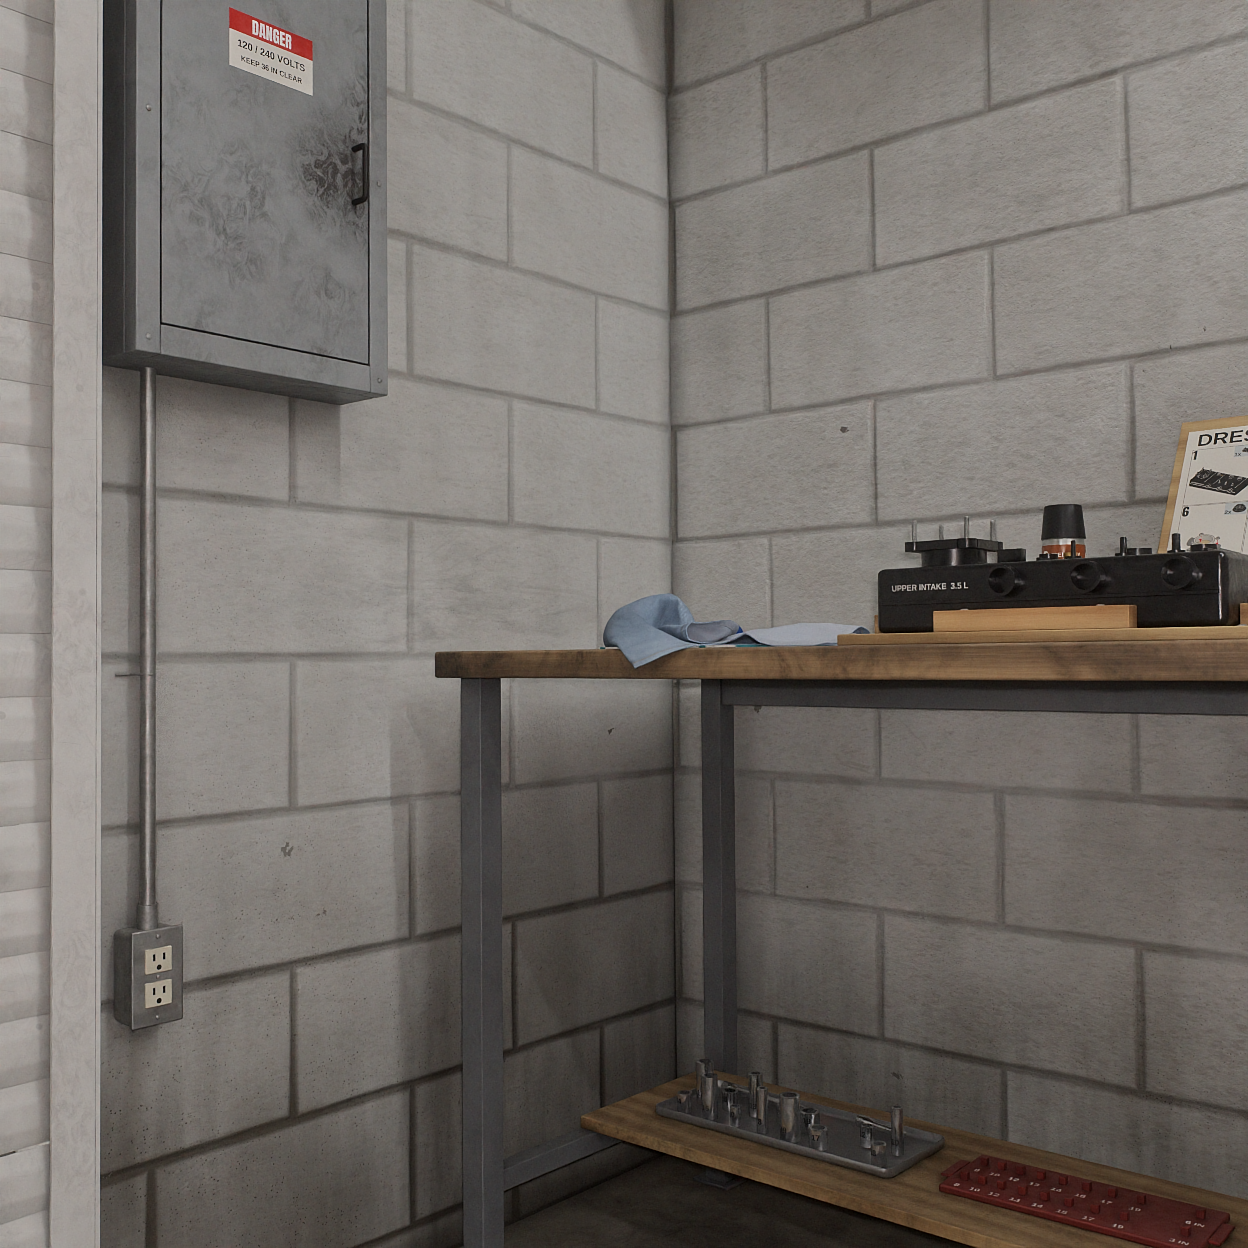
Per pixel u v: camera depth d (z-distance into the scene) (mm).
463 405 2019
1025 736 1955
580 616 2203
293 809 1774
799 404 2221
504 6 2105
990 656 1296
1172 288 1827
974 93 2023
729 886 2228
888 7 2122
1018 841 1959
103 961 1567
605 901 2237
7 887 1424
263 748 1738
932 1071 2045
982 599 1353
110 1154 1568
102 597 1576
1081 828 1898
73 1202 1445
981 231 2012
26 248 1473
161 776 1628
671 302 2406
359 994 1845
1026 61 1969
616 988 2249
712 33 2352
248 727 1722
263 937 1731
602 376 2259
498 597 2063
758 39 2287
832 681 2083
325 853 1808
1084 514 1902
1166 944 1819
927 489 2064
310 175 1691
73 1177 1446
